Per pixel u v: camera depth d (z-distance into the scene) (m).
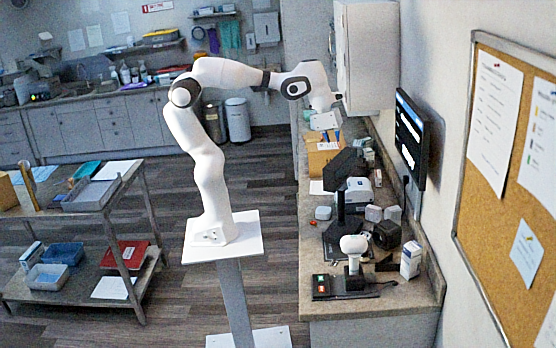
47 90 4.800
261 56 4.983
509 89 0.743
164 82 4.639
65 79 5.207
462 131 1.069
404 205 1.747
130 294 2.406
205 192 1.611
